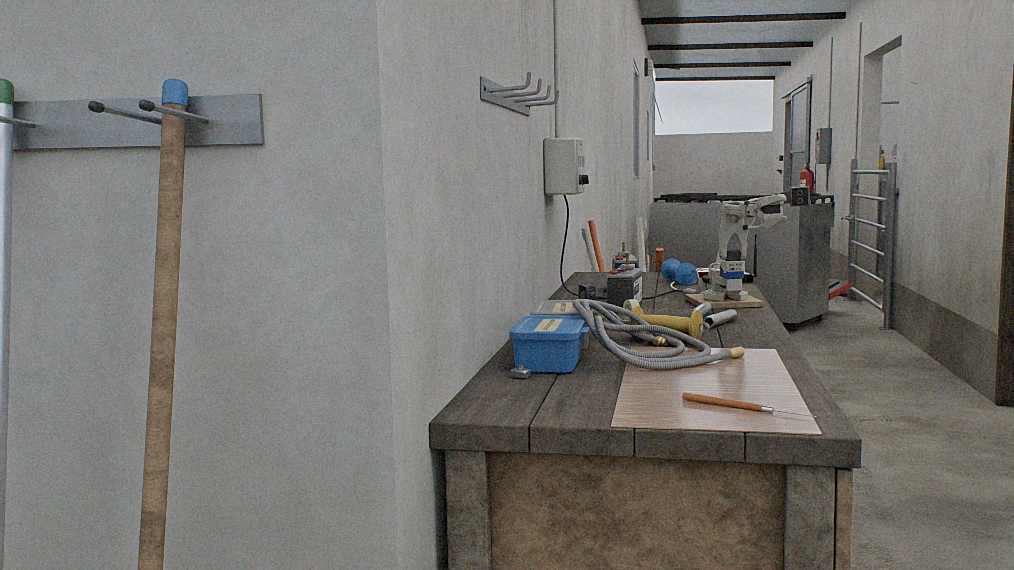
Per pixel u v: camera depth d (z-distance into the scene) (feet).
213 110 3.461
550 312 5.512
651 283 8.644
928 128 18.017
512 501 4.106
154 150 3.560
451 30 4.411
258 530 3.698
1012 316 13.936
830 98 29.229
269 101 3.440
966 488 10.634
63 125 3.593
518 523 4.115
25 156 3.674
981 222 14.895
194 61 3.477
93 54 3.555
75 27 3.554
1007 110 13.801
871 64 24.190
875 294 26.210
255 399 3.621
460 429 3.990
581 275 9.409
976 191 15.150
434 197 4.108
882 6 22.147
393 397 3.522
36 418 3.831
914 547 9.038
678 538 3.976
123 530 3.822
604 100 13.865
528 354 4.904
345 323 3.501
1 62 3.637
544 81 7.533
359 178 3.411
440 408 4.229
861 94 24.482
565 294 8.009
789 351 5.380
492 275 5.421
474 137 4.921
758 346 5.545
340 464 3.586
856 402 14.476
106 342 3.718
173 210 3.361
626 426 3.865
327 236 3.467
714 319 6.175
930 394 14.901
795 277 20.349
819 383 4.586
